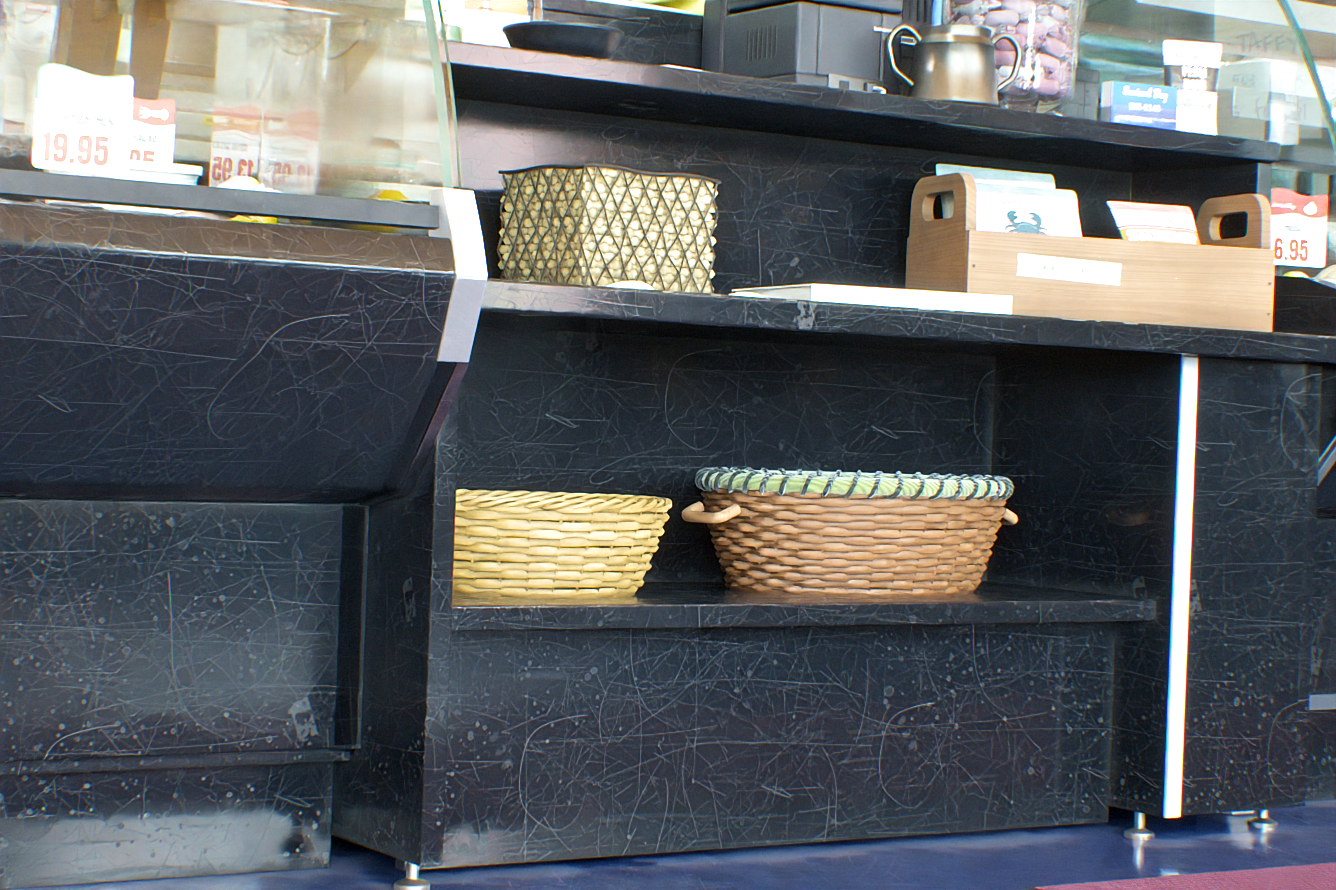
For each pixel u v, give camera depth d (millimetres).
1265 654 2981
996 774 2879
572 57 2562
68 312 2138
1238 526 2952
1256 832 3012
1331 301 3020
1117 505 2972
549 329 2787
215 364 2230
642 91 2639
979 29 2860
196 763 2440
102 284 2143
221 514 2424
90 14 3022
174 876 2467
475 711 2524
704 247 2660
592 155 2846
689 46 3019
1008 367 3139
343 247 2254
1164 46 3116
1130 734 2944
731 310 2491
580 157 2837
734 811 2691
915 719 2816
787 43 2863
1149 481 2929
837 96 2737
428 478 2413
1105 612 2873
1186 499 2894
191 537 2409
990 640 2869
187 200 2206
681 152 2908
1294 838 2977
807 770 2740
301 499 2450
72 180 2153
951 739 2844
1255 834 2996
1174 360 2901
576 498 2762
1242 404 2951
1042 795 2916
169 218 2174
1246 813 3143
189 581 2409
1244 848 2891
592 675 2594
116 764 2397
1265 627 2980
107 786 2429
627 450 2880
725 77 2660
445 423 2407
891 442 3078
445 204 2327
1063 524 3048
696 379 2927
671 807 2649
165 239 2165
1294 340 2900
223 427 2286
